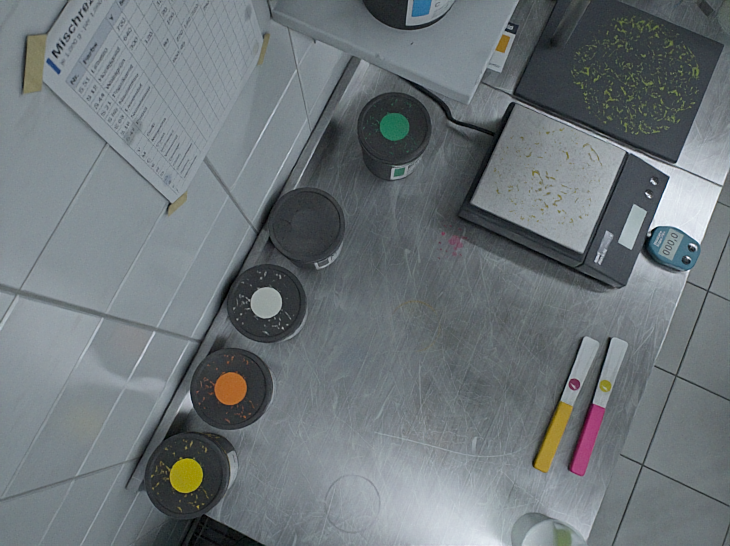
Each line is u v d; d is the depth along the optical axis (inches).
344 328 41.82
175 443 35.89
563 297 42.30
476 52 25.98
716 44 45.40
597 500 39.75
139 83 19.45
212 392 36.46
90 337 24.42
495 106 44.98
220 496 35.25
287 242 38.24
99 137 18.93
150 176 22.82
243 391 36.47
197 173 27.00
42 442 24.34
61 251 19.70
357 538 39.24
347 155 44.20
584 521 39.50
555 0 46.65
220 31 22.99
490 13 26.33
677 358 76.69
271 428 40.53
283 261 42.69
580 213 40.51
